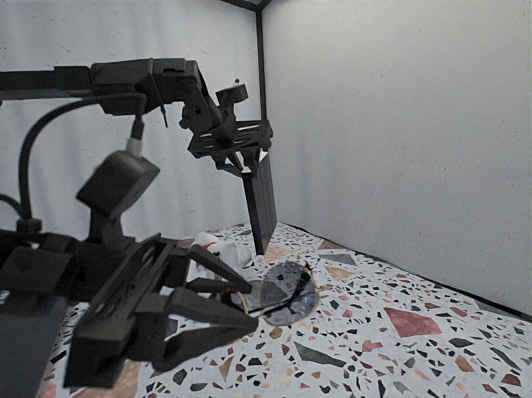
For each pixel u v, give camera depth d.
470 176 0.474
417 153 0.545
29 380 0.313
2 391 0.299
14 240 0.175
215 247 0.599
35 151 0.668
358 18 0.621
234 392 0.319
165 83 0.272
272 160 1.068
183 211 0.932
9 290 0.144
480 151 0.456
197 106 0.320
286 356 0.371
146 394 0.322
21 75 0.249
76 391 0.330
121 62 0.275
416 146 0.545
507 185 0.432
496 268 0.463
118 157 0.155
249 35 0.987
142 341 0.148
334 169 0.771
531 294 0.428
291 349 0.384
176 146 0.881
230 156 0.437
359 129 0.668
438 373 0.332
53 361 0.382
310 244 0.809
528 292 0.431
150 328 0.147
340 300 0.502
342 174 0.740
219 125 0.337
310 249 0.768
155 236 0.236
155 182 0.866
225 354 0.380
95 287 0.173
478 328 0.409
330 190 0.803
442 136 0.500
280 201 1.063
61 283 0.157
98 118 0.742
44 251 0.158
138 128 0.172
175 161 0.891
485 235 0.470
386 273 0.600
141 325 0.146
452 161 0.492
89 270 0.170
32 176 0.677
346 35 0.657
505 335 0.391
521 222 0.424
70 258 0.160
